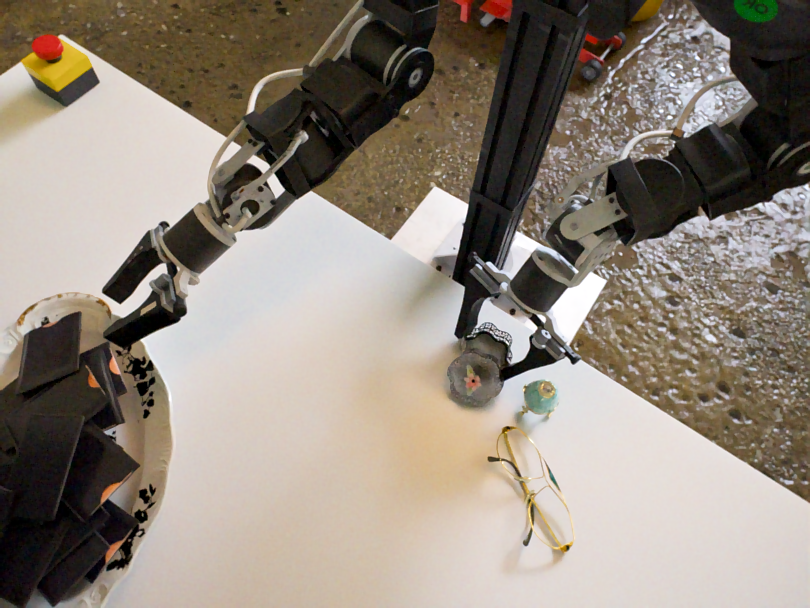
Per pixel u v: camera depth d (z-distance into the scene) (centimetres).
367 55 66.9
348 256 86.4
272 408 76.0
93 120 95.8
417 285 84.7
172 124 96.0
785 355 160.3
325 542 69.2
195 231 64.4
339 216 89.4
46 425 64.1
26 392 69.3
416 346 80.5
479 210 85.5
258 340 80.1
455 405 77.1
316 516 70.5
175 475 71.9
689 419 151.3
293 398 76.7
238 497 71.1
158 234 67.5
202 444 73.7
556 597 67.6
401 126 190.9
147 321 64.8
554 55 59.0
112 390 70.2
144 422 72.1
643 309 165.0
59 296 77.1
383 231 172.9
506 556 69.3
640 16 214.8
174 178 91.3
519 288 71.0
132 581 66.7
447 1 218.3
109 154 92.9
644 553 70.0
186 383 77.0
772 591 68.7
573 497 72.6
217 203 68.8
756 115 62.2
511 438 75.5
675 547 70.5
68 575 62.0
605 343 159.8
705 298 167.1
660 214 61.9
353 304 83.0
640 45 211.7
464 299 77.7
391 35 66.4
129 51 201.3
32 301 81.3
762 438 150.0
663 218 62.2
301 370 78.4
